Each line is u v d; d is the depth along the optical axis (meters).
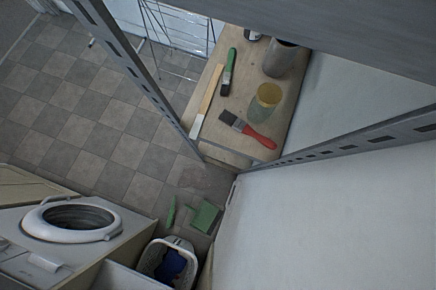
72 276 0.523
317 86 0.388
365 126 0.197
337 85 0.299
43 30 1.682
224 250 0.751
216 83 0.498
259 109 0.485
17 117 1.465
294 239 0.254
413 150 0.137
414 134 0.126
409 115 0.147
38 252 0.551
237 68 0.517
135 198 1.308
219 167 1.365
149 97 0.279
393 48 0.078
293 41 0.093
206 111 0.479
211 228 1.255
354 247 0.156
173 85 1.539
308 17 0.079
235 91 0.499
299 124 0.412
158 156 1.386
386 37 0.075
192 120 0.477
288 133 0.471
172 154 1.390
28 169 1.360
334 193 0.207
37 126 1.445
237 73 0.513
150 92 0.254
